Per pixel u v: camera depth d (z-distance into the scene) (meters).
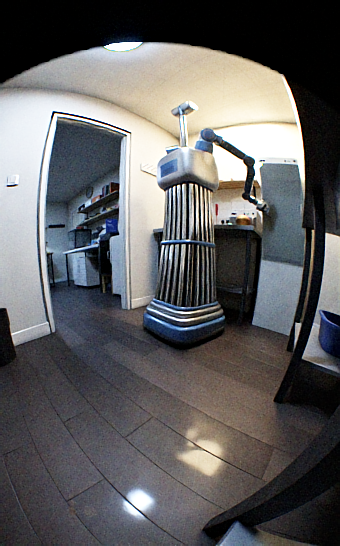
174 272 1.059
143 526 0.259
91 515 0.274
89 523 0.251
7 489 0.267
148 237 1.747
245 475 0.367
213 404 0.665
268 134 0.751
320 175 0.190
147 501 0.328
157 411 0.646
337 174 0.131
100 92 0.493
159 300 1.209
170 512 0.296
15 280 0.987
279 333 1.308
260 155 0.985
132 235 1.597
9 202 0.733
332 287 1.054
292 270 1.087
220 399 0.688
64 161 1.807
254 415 0.583
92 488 0.353
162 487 0.368
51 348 1.088
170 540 0.219
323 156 0.114
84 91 0.427
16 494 0.266
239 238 1.609
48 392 0.708
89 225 3.473
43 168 0.773
